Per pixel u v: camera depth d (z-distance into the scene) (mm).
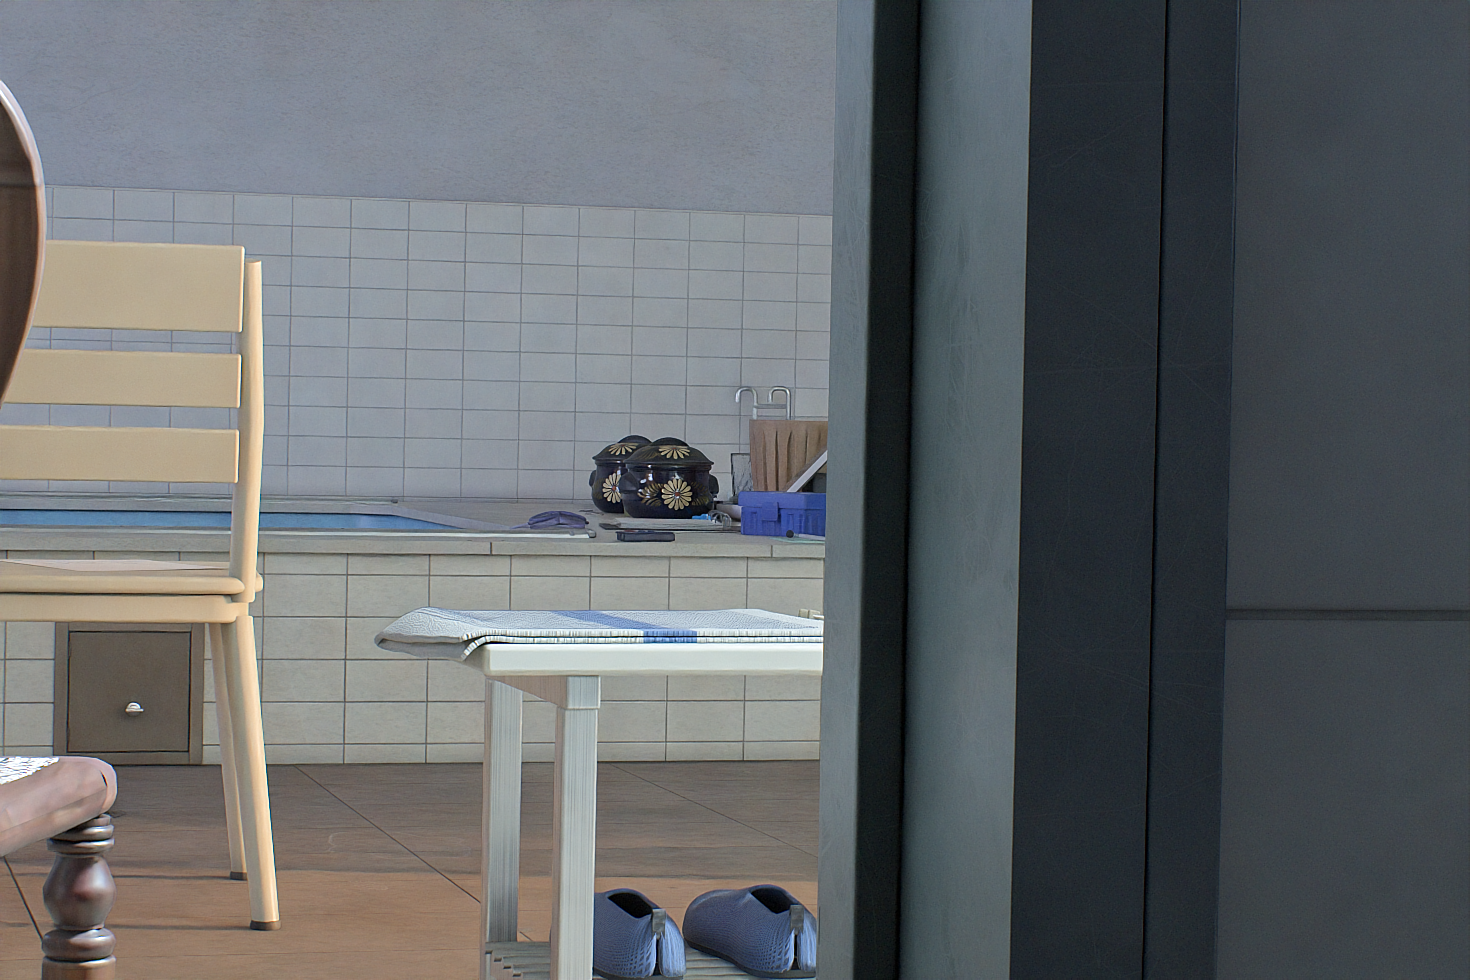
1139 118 896
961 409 936
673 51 8968
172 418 8621
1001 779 901
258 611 6090
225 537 6105
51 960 1984
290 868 4742
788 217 9067
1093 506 896
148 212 8589
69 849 1978
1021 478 890
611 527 6986
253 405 4159
